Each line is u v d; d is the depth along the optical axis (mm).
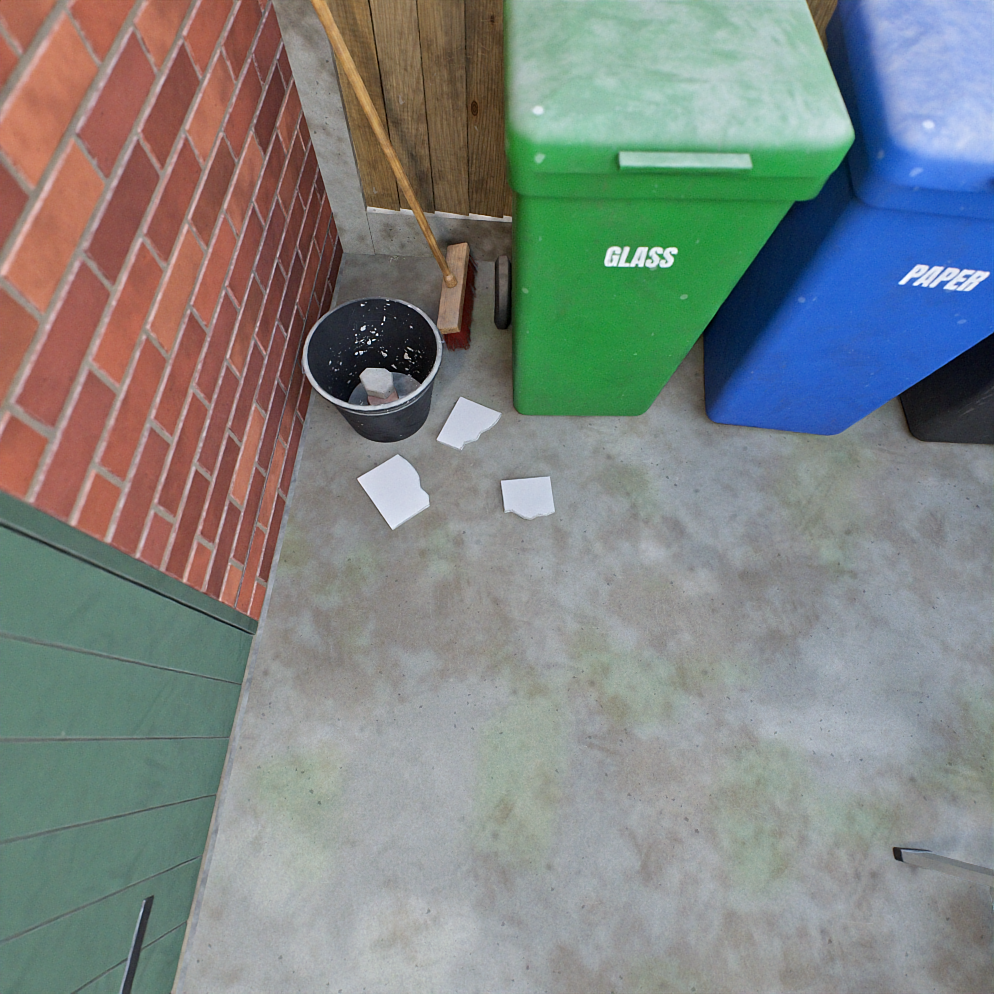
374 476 1490
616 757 1253
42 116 641
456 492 1490
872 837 1204
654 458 1542
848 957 1122
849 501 1505
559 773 1238
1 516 627
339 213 1665
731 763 1253
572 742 1263
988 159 760
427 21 1218
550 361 1294
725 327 1464
